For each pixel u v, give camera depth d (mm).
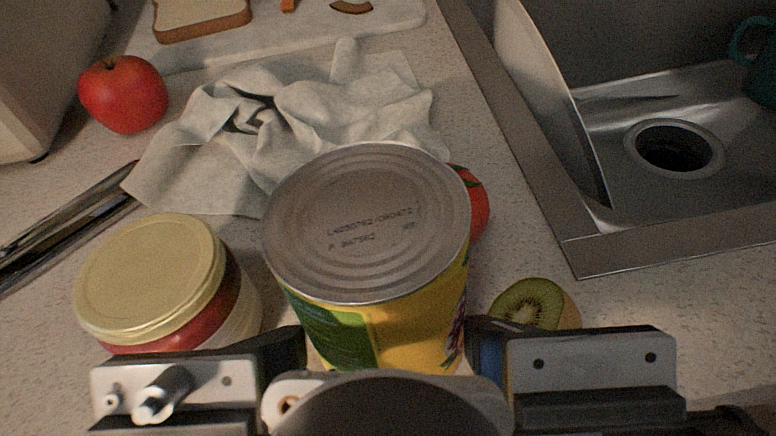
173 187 328
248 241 294
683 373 211
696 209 496
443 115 351
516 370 119
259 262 282
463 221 155
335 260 152
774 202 262
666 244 253
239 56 434
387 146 184
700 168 560
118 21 529
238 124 346
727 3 586
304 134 330
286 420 90
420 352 176
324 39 434
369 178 173
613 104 621
